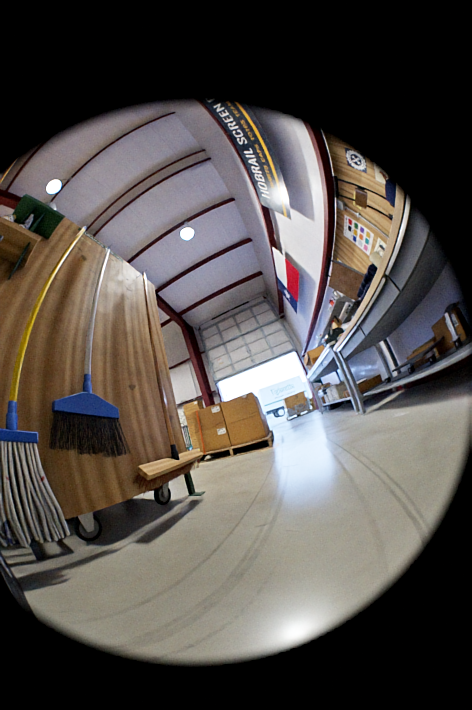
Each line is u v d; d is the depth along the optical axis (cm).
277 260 276.9
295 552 19.9
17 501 16.0
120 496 49.0
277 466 95.0
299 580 11.1
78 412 43.6
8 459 19.1
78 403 44.6
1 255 21.9
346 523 19.3
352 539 13.2
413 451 19.1
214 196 256.7
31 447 25.9
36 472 23.9
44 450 33.6
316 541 19.9
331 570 9.2
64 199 146.8
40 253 41.7
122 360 78.8
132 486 55.7
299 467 76.2
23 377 34.1
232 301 643.2
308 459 81.9
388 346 94.8
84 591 10.7
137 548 35.1
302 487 52.0
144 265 433.3
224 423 211.1
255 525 38.9
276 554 22.1
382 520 11.0
